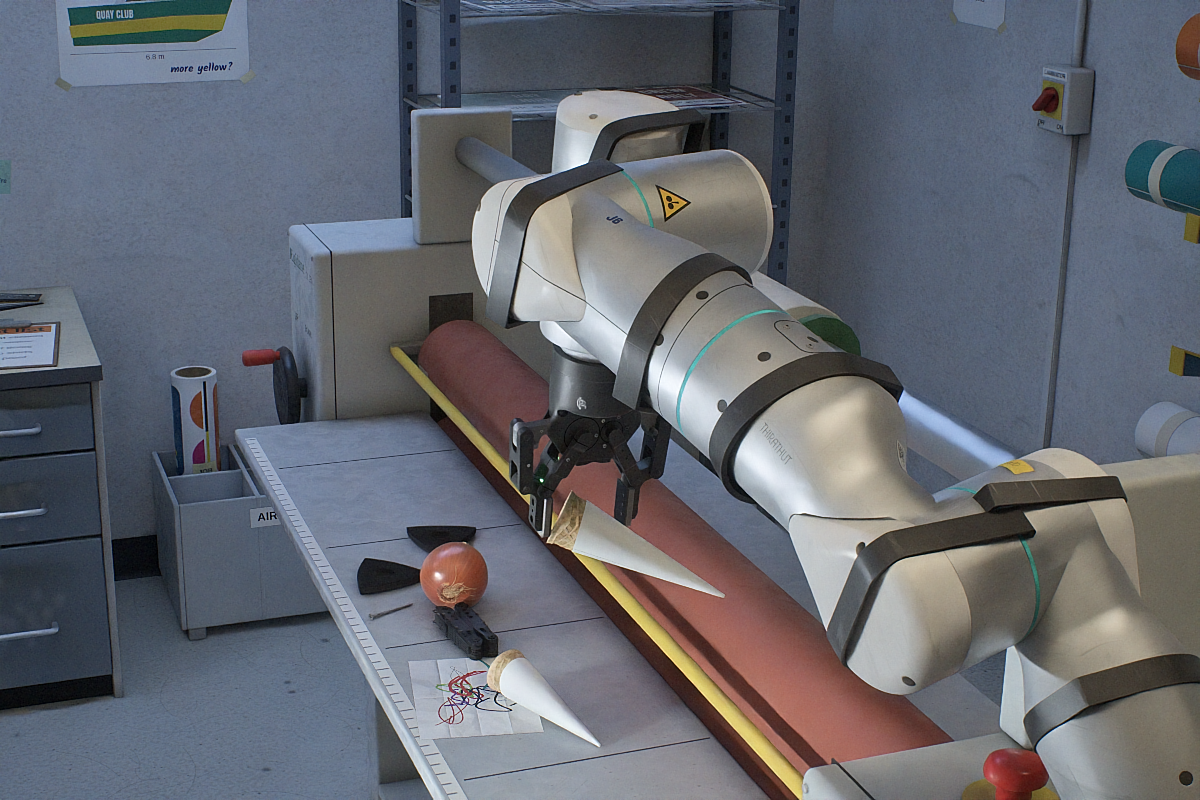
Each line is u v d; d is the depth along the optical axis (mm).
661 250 1197
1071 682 1011
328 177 4291
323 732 3692
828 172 4736
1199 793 993
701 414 1133
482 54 4333
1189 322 3425
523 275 1245
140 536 4389
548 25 4369
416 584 2202
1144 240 3529
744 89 4600
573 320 1227
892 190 4432
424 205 2736
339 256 2713
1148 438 3300
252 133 4196
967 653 1020
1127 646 1025
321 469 2575
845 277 4704
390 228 2859
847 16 4558
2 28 3935
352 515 2412
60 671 3735
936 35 4173
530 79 4394
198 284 4257
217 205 4217
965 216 4132
